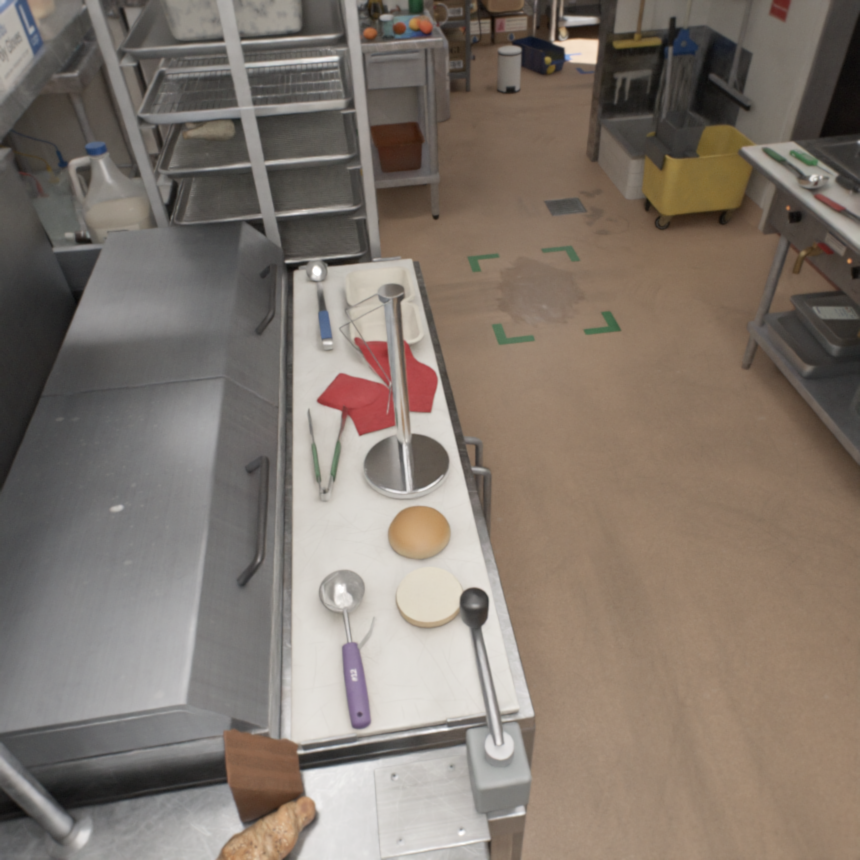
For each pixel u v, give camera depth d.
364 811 0.868
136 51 1.495
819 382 2.510
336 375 1.486
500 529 2.344
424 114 4.060
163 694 0.827
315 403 1.421
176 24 1.574
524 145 4.719
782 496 2.404
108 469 1.102
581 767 1.781
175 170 1.663
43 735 0.818
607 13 3.958
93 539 1.001
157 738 0.858
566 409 2.770
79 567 0.966
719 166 3.547
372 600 1.076
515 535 2.323
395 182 3.805
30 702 0.827
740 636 2.028
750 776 1.753
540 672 1.969
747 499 2.400
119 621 0.901
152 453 1.125
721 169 3.560
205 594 0.935
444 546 1.134
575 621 2.082
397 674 0.986
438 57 4.809
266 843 0.807
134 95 3.885
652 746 1.812
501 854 0.978
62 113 3.896
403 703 0.955
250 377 1.321
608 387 2.858
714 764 1.776
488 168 4.472
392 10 3.706
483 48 6.366
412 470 1.250
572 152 4.602
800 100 3.311
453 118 5.133
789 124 3.410
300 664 1.003
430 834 0.843
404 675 0.985
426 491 1.221
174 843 0.851
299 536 1.173
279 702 0.971
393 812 0.862
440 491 1.234
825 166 2.205
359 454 1.309
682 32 3.997
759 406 2.740
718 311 3.220
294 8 1.584
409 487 1.220
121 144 4.036
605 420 2.715
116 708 0.817
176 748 0.872
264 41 1.515
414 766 0.900
